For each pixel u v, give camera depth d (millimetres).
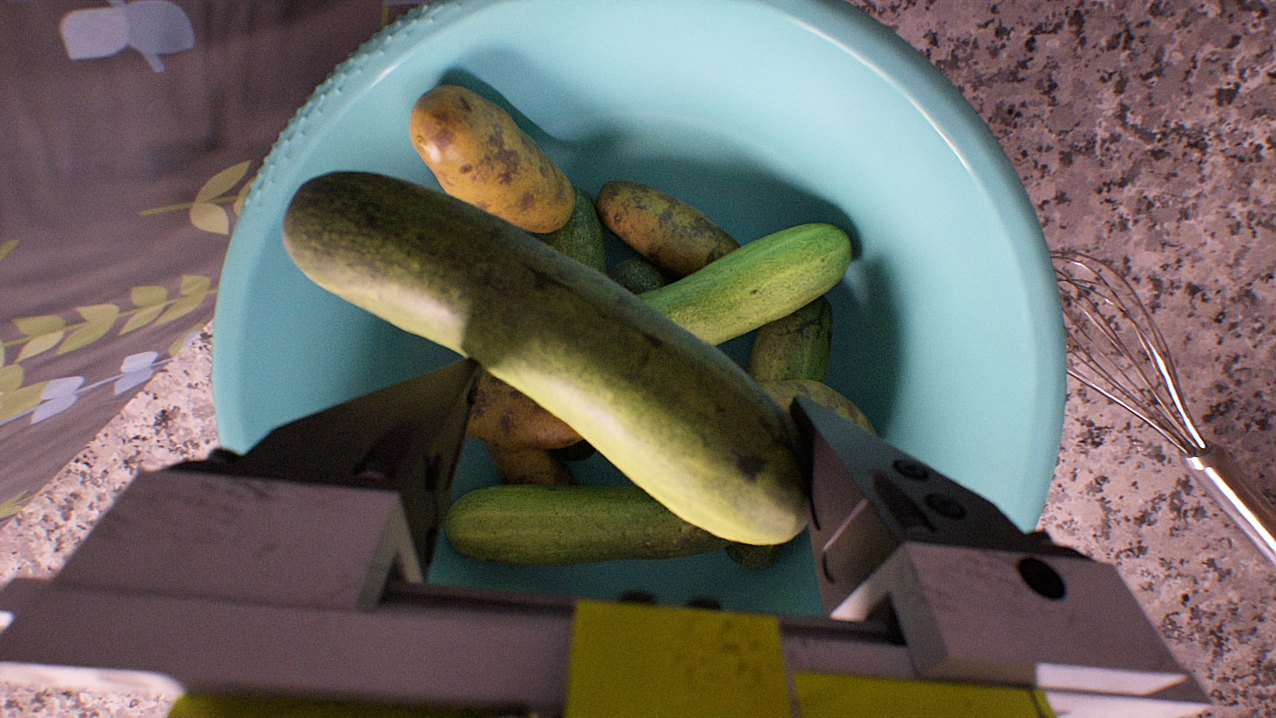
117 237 259
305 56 251
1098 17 318
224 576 80
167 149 239
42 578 85
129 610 74
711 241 306
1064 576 100
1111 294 338
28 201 214
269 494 90
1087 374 345
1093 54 320
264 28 225
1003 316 216
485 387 302
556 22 214
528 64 233
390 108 223
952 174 208
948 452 249
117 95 205
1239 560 355
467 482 354
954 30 323
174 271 307
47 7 168
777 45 211
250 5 212
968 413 239
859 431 145
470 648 77
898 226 249
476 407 301
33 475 377
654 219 303
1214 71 318
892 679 91
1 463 340
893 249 262
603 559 294
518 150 244
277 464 98
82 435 379
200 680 70
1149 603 362
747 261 276
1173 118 322
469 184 235
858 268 299
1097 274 315
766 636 74
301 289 245
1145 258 334
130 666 70
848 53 199
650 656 70
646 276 312
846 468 126
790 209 315
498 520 289
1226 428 344
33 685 424
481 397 301
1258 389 340
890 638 103
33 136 195
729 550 311
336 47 259
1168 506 353
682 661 70
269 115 264
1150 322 307
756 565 306
